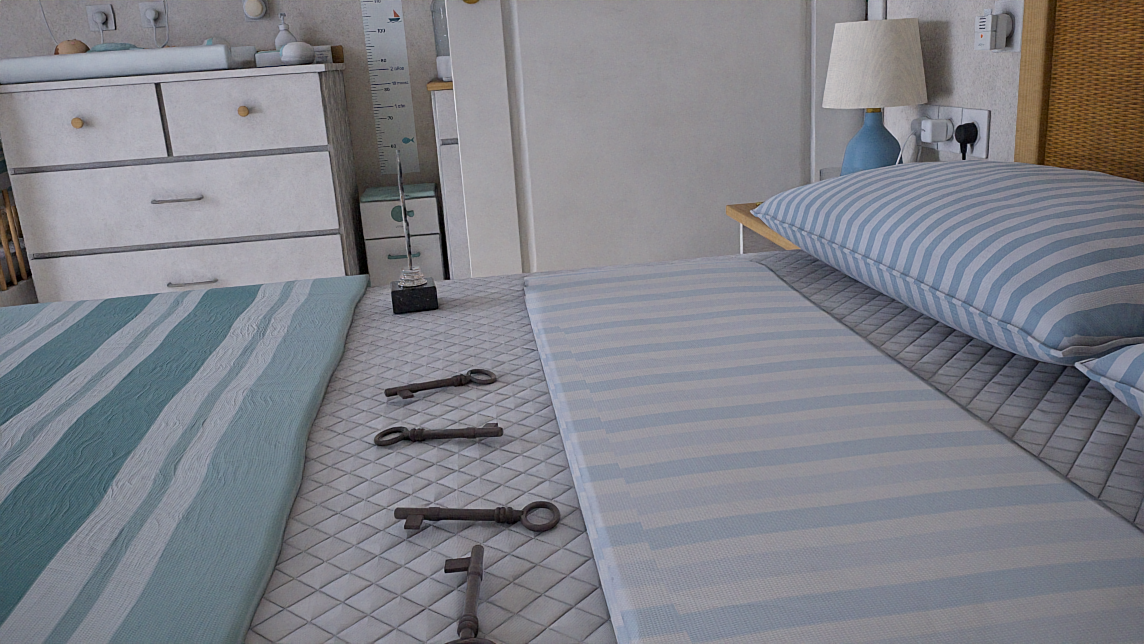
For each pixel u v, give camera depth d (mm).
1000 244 835
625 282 1168
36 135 2760
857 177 1191
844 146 2123
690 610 493
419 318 1136
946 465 636
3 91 2711
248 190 2870
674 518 588
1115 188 935
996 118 1603
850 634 462
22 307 1274
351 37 3272
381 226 3191
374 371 950
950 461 642
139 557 600
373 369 957
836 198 1152
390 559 587
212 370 972
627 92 2039
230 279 2937
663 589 515
